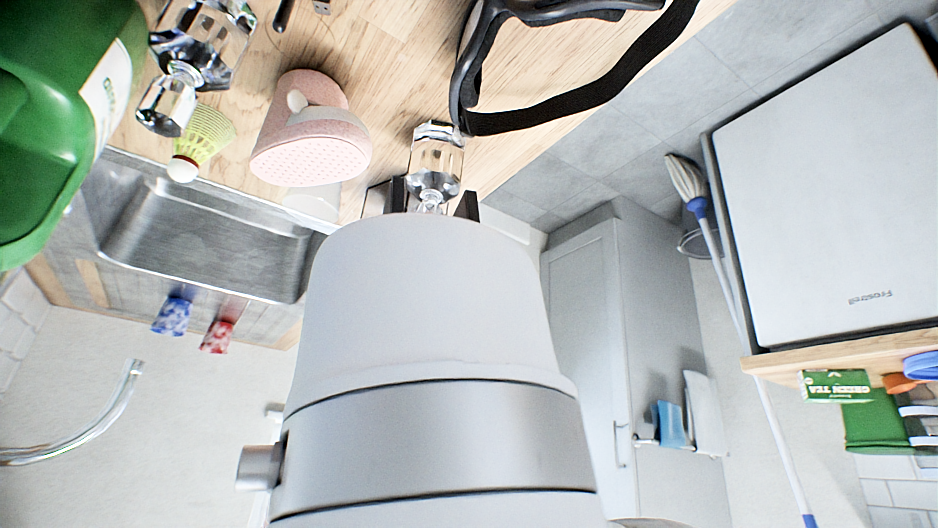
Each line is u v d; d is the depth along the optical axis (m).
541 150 0.478
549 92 0.406
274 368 1.434
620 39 0.352
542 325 0.126
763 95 1.484
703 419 1.685
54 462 1.087
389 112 0.445
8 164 0.306
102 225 0.783
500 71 0.389
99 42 0.321
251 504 1.277
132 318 1.241
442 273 0.114
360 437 0.081
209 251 0.968
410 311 0.106
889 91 1.160
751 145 1.446
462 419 0.081
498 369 0.089
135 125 0.494
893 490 1.341
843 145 1.213
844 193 1.175
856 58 1.255
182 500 1.196
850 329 1.076
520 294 0.124
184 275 0.929
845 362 1.083
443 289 0.111
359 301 0.108
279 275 1.034
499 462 0.079
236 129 0.485
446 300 0.110
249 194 0.604
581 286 1.989
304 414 0.090
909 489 1.313
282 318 1.120
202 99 0.449
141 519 1.138
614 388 1.653
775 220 1.305
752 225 1.360
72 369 1.163
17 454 0.563
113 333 1.236
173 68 0.315
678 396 1.762
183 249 0.941
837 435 1.498
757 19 1.251
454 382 0.085
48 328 1.164
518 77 0.393
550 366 0.116
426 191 0.432
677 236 2.208
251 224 1.031
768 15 1.239
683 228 1.936
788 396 1.654
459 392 0.084
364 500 0.075
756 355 1.215
